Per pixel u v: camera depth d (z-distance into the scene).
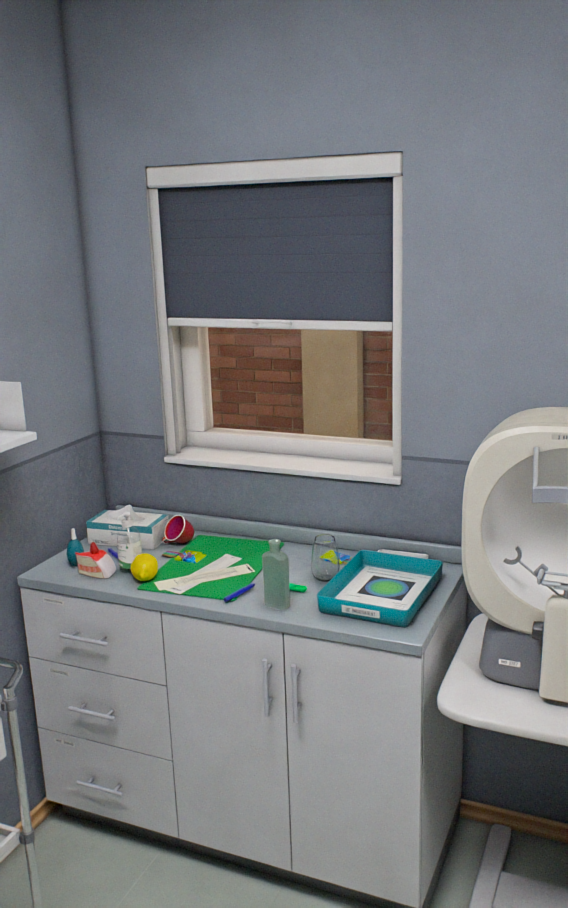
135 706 2.399
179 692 2.321
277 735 2.226
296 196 2.404
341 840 2.232
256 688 2.213
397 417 2.432
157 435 2.760
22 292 2.447
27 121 2.412
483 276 2.222
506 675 2.013
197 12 2.342
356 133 2.256
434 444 2.395
